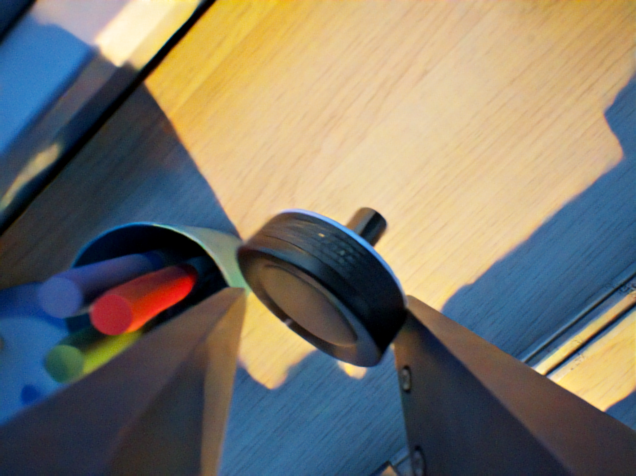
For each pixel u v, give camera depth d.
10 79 0.169
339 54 0.236
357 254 0.088
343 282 0.083
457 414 0.067
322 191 0.244
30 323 0.228
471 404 0.062
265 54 0.237
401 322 0.100
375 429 0.260
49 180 0.276
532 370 0.065
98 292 0.117
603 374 0.256
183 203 0.245
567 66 0.237
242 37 0.236
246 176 0.244
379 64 0.237
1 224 0.252
